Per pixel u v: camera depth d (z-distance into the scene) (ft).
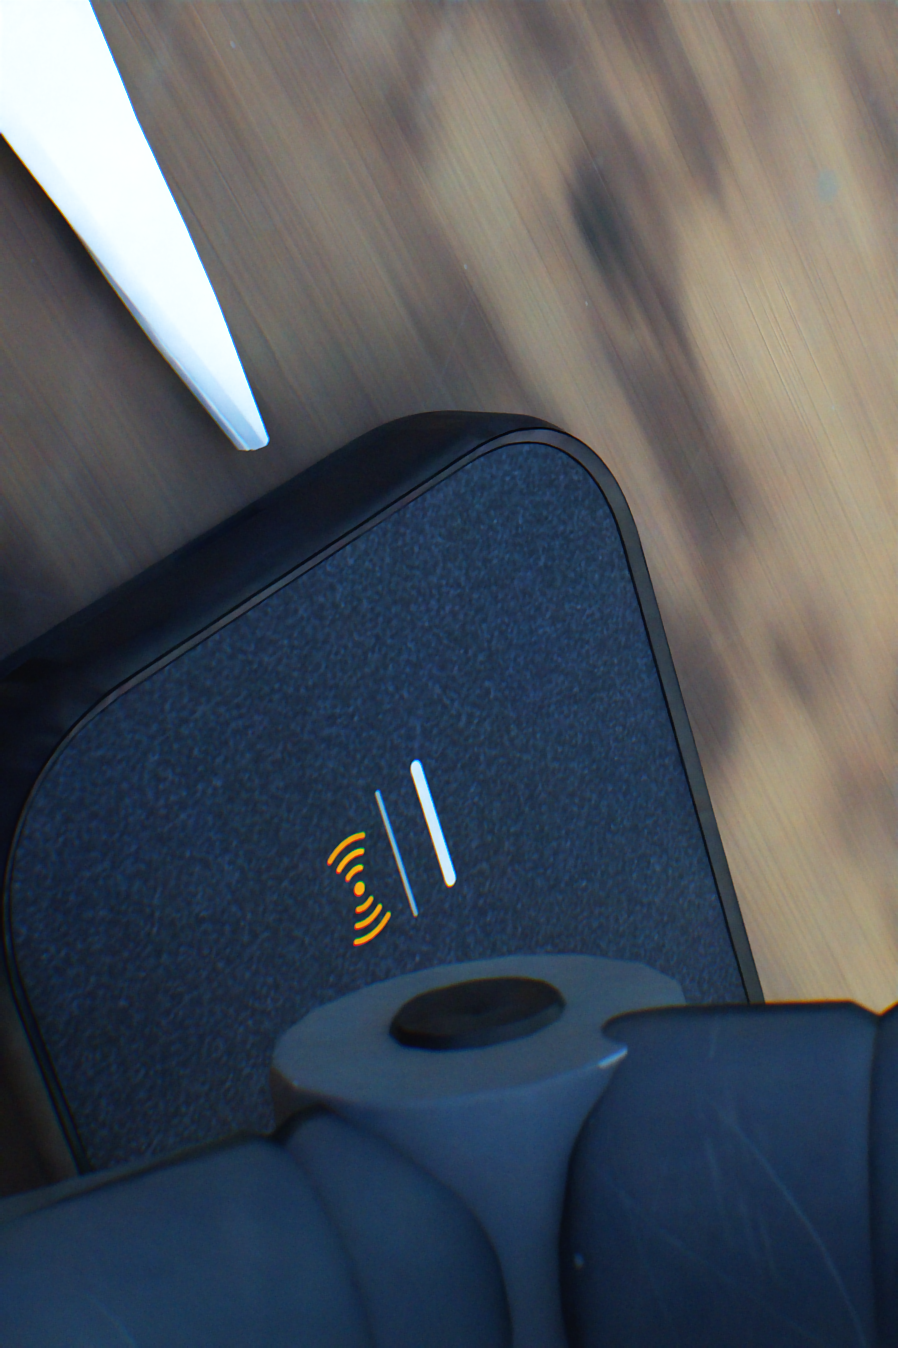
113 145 0.460
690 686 0.623
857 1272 0.235
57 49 0.450
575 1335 0.244
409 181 0.544
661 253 0.614
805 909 0.663
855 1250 0.236
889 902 0.696
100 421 0.476
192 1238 0.233
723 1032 0.255
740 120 0.641
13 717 0.425
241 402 0.484
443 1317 0.240
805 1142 0.241
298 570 0.461
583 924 0.529
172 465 0.490
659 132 0.614
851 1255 0.235
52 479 0.467
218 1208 0.237
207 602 0.449
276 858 0.459
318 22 0.522
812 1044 0.250
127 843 0.432
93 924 0.426
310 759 0.466
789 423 0.658
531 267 0.576
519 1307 0.248
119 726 0.430
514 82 0.571
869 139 0.689
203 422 0.496
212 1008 0.447
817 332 0.668
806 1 0.665
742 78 0.642
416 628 0.489
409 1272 0.240
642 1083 0.251
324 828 0.469
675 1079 0.250
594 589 0.533
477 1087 0.249
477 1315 0.242
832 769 0.673
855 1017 0.253
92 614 0.456
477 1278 0.243
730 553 0.637
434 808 0.493
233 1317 0.229
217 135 0.500
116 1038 0.430
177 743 0.441
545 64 0.580
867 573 0.687
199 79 0.496
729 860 0.636
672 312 0.618
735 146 0.639
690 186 0.624
